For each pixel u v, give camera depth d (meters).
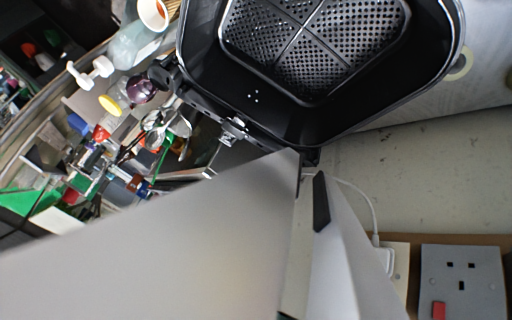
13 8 0.856
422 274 0.134
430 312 0.107
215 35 0.261
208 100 0.269
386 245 0.179
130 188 7.328
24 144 0.767
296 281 0.260
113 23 1.203
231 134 0.289
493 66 0.130
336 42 0.211
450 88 0.188
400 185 0.239
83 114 1.064
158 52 0.356
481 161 0.161
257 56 0.278
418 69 0.138
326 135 0.255
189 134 0.383
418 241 0.175
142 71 0.429
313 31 0.212
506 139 0.142
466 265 0.107
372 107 0.187
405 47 0.164
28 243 1.396
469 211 0.149
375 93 0.189
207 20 0.206
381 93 0.180
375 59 0.205
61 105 0.957
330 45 0.219
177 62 0.233
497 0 0.082
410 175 0.235
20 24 0.938
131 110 0.609
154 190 0.575
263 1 0.200
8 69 1.011
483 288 0.086
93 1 1.032
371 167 0.294
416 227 0.191
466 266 0.107
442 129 0.228
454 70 0.158
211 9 0.194
